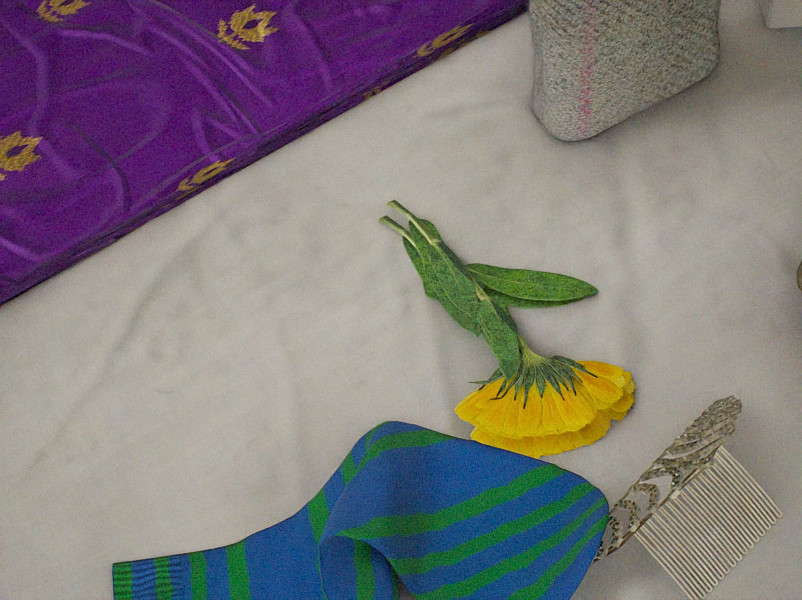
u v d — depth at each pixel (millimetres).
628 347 614
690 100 679
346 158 671
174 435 603
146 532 581
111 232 649
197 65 694
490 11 703
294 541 574
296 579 566
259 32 703
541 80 650
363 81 686
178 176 663
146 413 609
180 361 621
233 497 588
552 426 583
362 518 544
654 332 617
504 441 592
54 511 588
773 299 623
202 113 680
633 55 636
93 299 638
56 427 607
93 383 617
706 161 661
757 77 684
